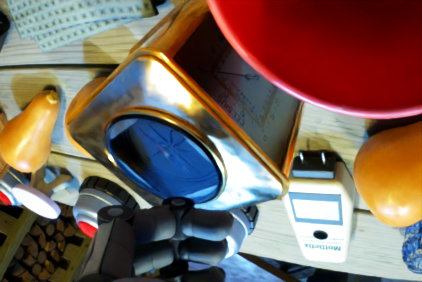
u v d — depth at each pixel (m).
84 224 0.420
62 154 0.440
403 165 0.196
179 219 0.122
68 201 0.541
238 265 1.354
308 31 0.146
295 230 0.326
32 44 0.302
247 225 0.355
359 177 0.220
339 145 0.269
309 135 0.273
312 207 0.290
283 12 0.143
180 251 0.129
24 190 0.428
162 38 0.131
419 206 0.196
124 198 0.432
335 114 0.249
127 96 0.140
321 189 0.271
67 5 0.240
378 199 0.206
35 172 0.452
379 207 0.207
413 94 0.117
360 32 0.151
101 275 0.080
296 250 0.406
